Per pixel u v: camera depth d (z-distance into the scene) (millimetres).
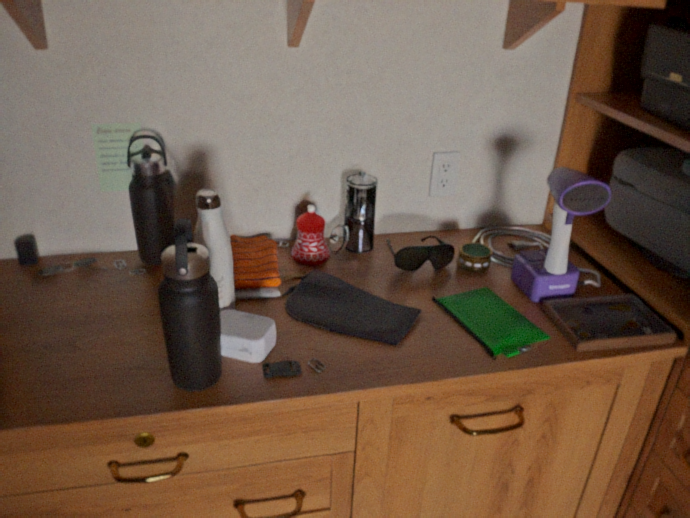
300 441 1032
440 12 1296
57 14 1128
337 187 1432
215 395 958
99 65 1188
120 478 932
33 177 1258
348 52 1291
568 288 1244
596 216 1576
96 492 982
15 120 1197
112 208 1329
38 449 916
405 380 1011
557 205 1184
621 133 1520
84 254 1353
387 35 1293
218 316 925
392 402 1039
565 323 1145
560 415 1171
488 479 1211
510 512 1282
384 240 1481
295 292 1224
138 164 1212
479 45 1350
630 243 1432
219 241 1052
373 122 1378
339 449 1062
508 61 1383
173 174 1327
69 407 915
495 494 1240
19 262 1292
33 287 1218
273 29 1234
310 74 1295
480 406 1105
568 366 1074
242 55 1244
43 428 878
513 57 1382
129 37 1177
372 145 1403
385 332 1114
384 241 1476
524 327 1154
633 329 1160
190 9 1180
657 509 1244
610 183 1437
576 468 1265
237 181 1368
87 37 1159
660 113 1244
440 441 1124
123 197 1324
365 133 1386
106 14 1148
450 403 1073
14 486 938
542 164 1533
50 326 1101
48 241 1329
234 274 1237
